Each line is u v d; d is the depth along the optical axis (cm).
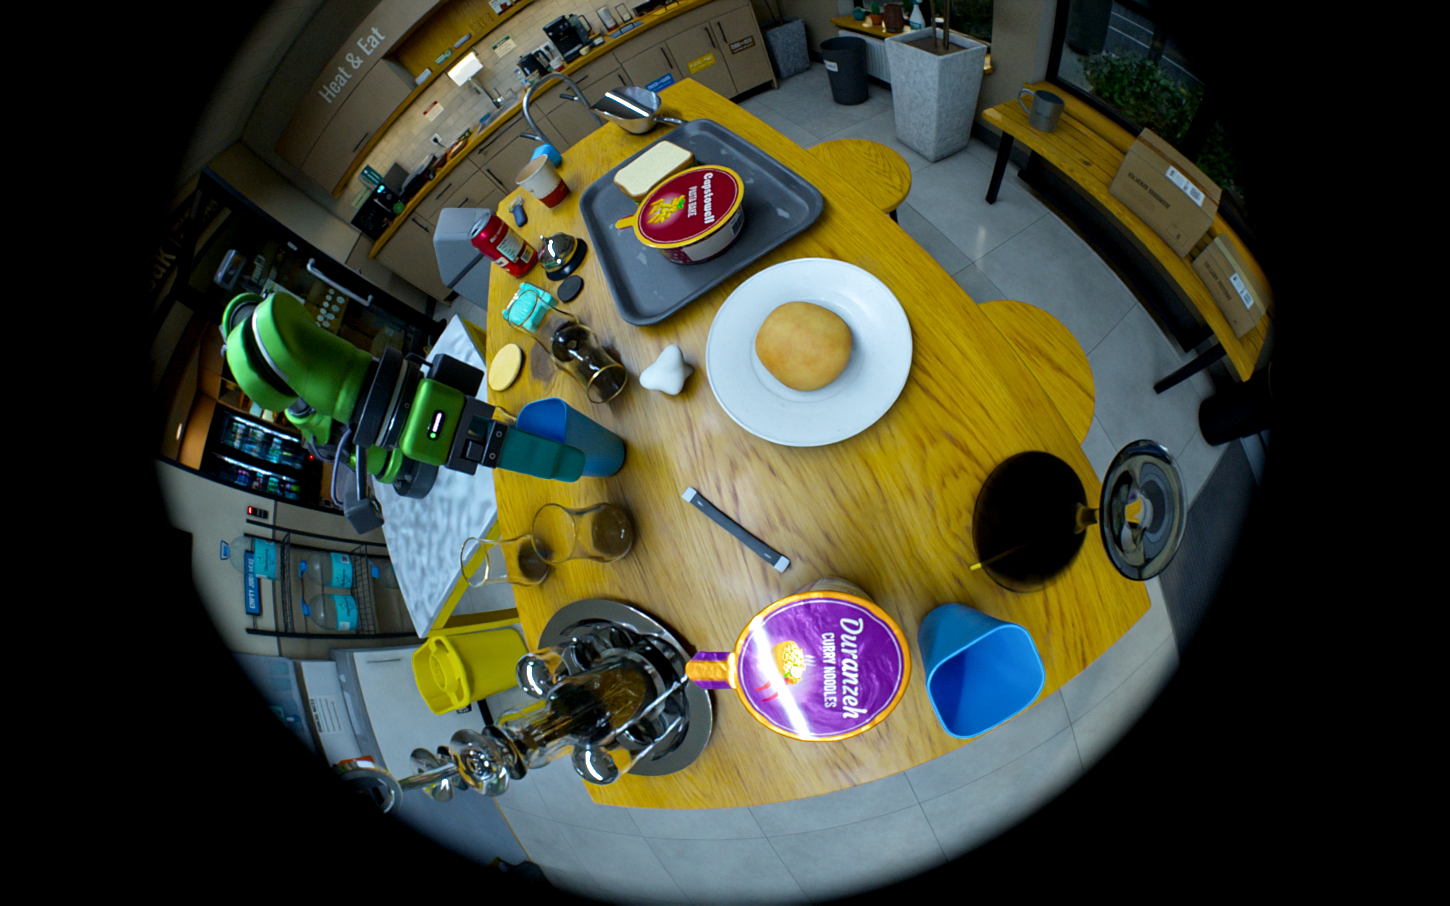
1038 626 14.8
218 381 159.9
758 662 14.3
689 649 24.2
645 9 178.8
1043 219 112.8
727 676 14.4
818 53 219.5
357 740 43.3
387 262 205.8
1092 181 68.1
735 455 30.6
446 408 17.2
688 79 70.7
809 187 37.9
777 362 29.3
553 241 48.5
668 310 37.5
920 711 15.5
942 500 22.7
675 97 67.5
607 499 33.2
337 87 110.5
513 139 188.4
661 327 39.7
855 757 15.1
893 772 13.1
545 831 60.6
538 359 45.5
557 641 24.4
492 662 95.6
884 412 25.6
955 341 27.2
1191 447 51.7
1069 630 13.2
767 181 43.4
